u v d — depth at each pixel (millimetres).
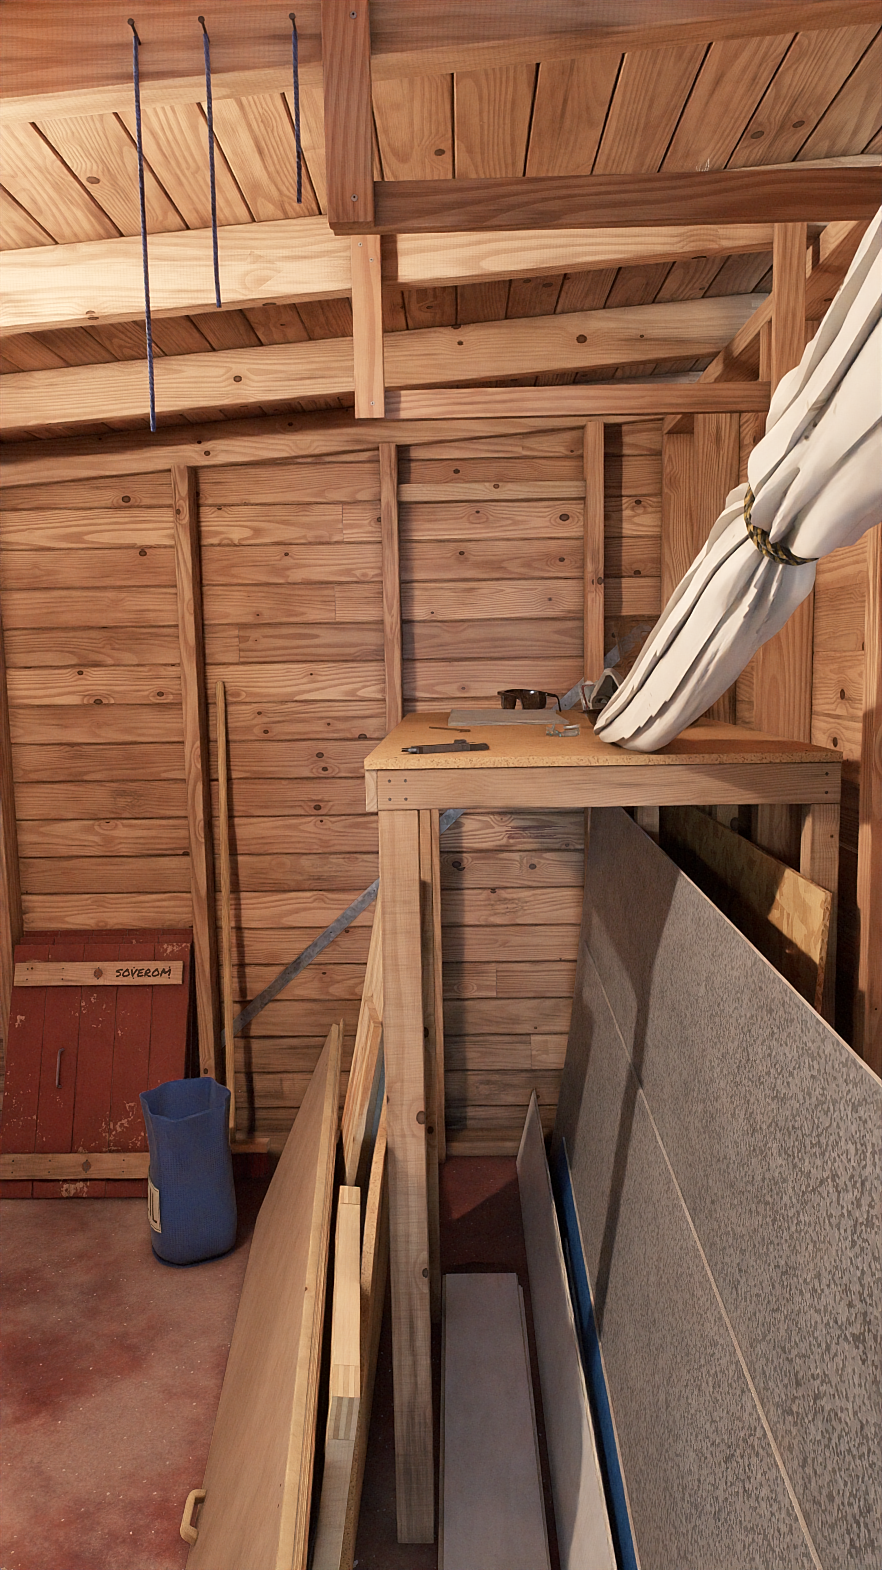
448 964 3310
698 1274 1401
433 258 1758
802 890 1684
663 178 1116
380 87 1389
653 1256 1658
